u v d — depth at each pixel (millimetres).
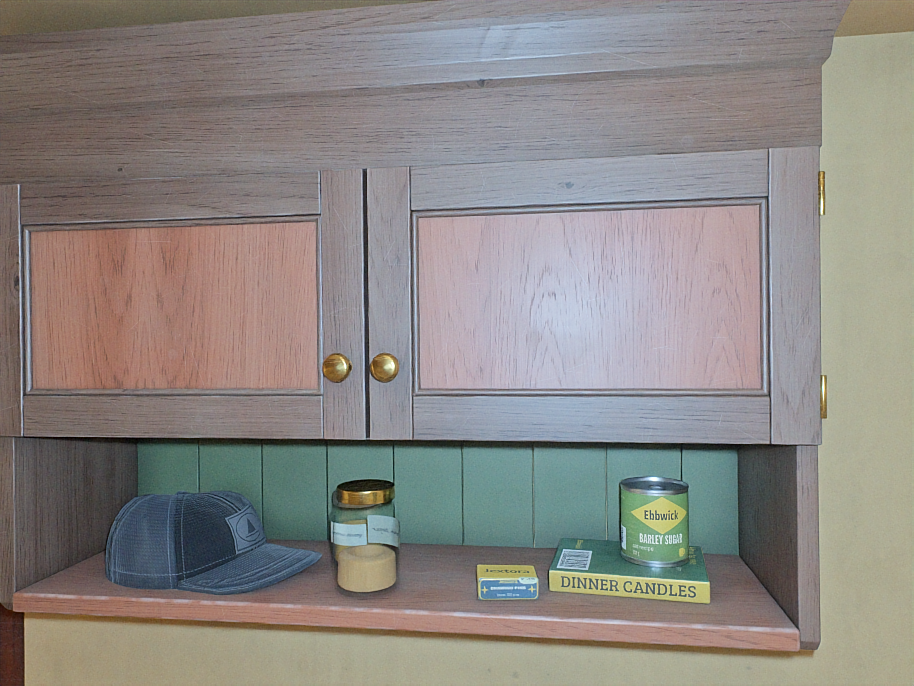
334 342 715
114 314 760
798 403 649
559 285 689
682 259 672
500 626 705
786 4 646
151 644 1024
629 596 747
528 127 701
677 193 665
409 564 865
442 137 714
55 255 770
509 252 696
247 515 857
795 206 649
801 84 663
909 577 873
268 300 734
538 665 941
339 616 730
